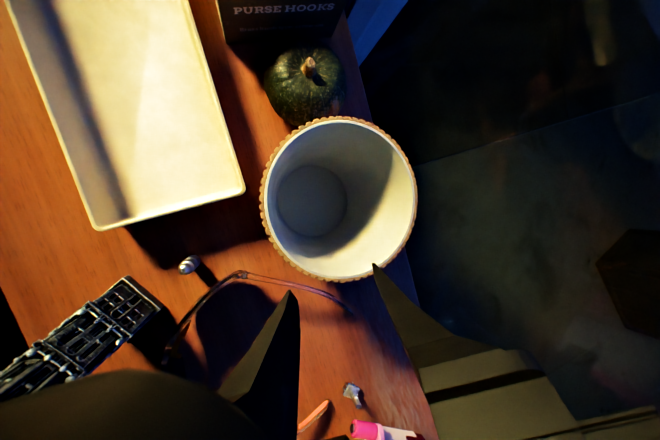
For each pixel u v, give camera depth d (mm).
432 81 1504
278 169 191
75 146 210
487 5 1570
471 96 1576
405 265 319
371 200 245
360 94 293
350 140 204
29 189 223
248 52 261
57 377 144
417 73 1477
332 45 282
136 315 217
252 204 270
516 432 63
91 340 172
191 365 263
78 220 233
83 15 223
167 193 246
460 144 1575
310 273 176
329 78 234
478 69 1578
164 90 241
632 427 71
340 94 244
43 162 224
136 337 249
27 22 198
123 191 237
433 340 94
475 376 68
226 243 265
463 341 85
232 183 260
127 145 236
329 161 261
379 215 230
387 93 1438
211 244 262
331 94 236
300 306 288
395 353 322
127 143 236
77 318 178
